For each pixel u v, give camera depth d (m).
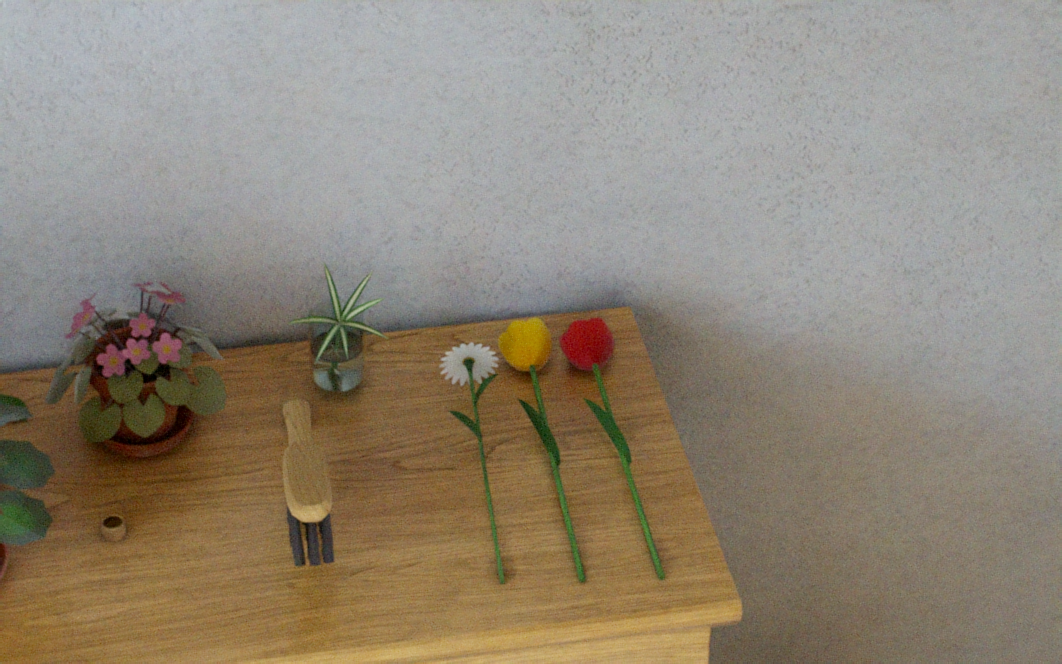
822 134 2.780
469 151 2.711
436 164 2.713
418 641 2.433
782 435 3.022
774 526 3.105
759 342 2.933
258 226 2.719
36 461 2.411
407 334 2.797
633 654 2.513
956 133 2.811
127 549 2.529
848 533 3.134
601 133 2.728
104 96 2.594
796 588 3.172
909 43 2.731
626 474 2.598
